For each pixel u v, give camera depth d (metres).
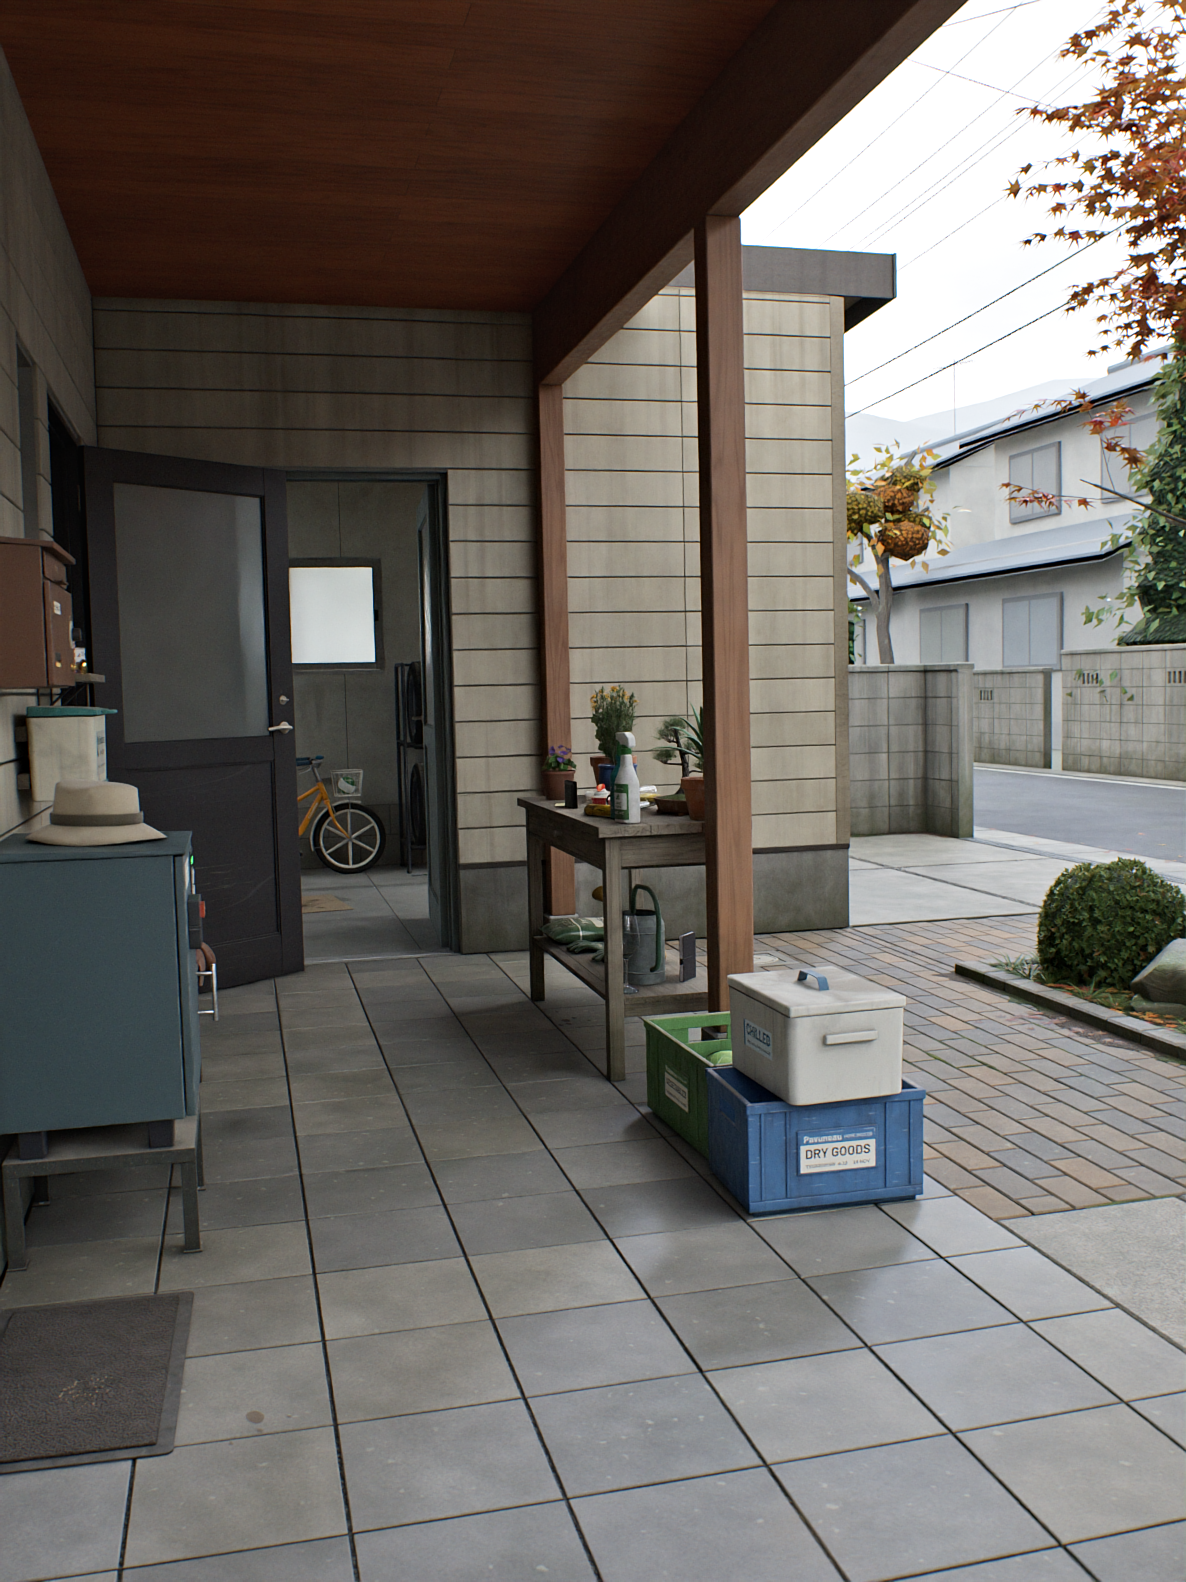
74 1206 3.163
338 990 5.426
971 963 5.432
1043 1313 2.520
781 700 6.383
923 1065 4.178
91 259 5.077
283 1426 2.190
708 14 3.322
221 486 5.396
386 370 5.853
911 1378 2.297
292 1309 2.611
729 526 3.876
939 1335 2.454
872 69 2.907
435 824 6.511
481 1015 4.955
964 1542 1.848
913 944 6.095
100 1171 3.394
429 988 5.423
